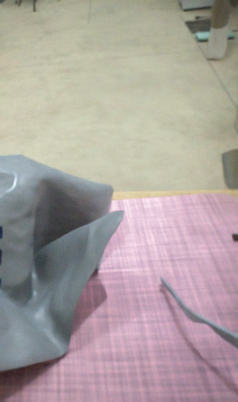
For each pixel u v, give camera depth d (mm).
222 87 2590
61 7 5047
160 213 486
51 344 361
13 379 345
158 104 2531
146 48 3387
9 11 5302
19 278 392
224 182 1818
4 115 2738
